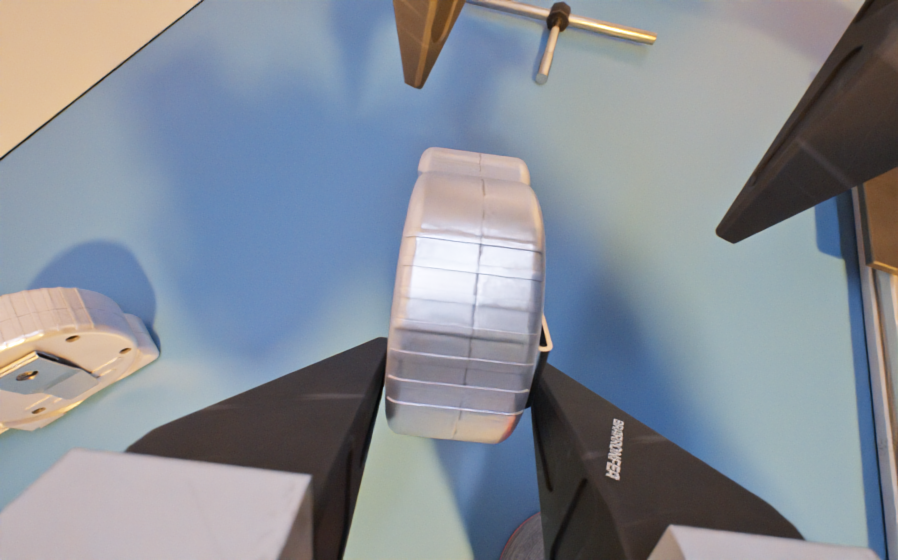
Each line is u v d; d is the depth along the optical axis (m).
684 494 0.055
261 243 0.250
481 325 0.067
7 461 0.188
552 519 0.071
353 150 0.289
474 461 0.200
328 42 0.343
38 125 0.280
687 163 0.302
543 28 0.370
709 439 0.211
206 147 0.282
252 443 0.052
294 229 0.256
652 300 0.247
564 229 0.268
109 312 0.185
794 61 0.369
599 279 0.252
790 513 0.197
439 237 0.069
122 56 0.315
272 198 0.266
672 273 0.257
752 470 0.205
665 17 0.390
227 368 0.214
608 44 0.365
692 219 0.278
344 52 0.338
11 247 0.239
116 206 0.256
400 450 0.200
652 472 0.060
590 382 0.221
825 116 0.063
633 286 0.251
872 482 0.206
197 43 0.333
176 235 0.249
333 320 0.229
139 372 0.210
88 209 0.254
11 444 0.192
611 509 0.051
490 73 0.337
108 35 0.301
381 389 0.093
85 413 0.200
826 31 0.395
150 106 0.297
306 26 0.352
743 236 0.077
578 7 0.390
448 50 0.348
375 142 0.294
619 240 0.266
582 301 0.244
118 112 0.293
